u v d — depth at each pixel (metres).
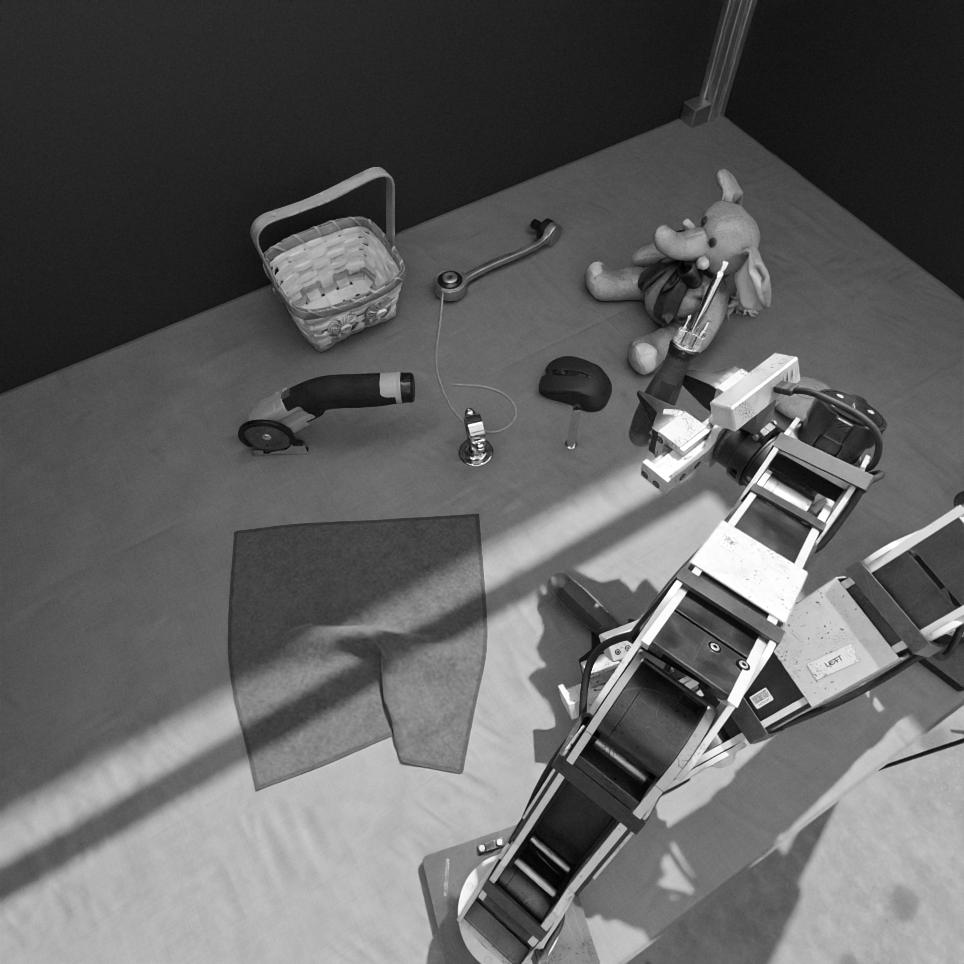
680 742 0.417
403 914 0.711
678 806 0.758
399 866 0.733
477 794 0.766
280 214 0.896
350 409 1.029
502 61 1.073
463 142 1.148
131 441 1.006
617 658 0.693
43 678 0.837
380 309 1.035
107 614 0.876
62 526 0.939
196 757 0.790
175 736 0.801
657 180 1.278
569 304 1.128
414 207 1.196
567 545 0.915
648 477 0.682
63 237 0.929
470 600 0.876
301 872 0.731
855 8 1.060
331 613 0.870
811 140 1.229
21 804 0.768
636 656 0.450
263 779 0.775
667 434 0.679
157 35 0.813
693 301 1.025
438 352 1.082
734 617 0.431
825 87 1.160
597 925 0.704
